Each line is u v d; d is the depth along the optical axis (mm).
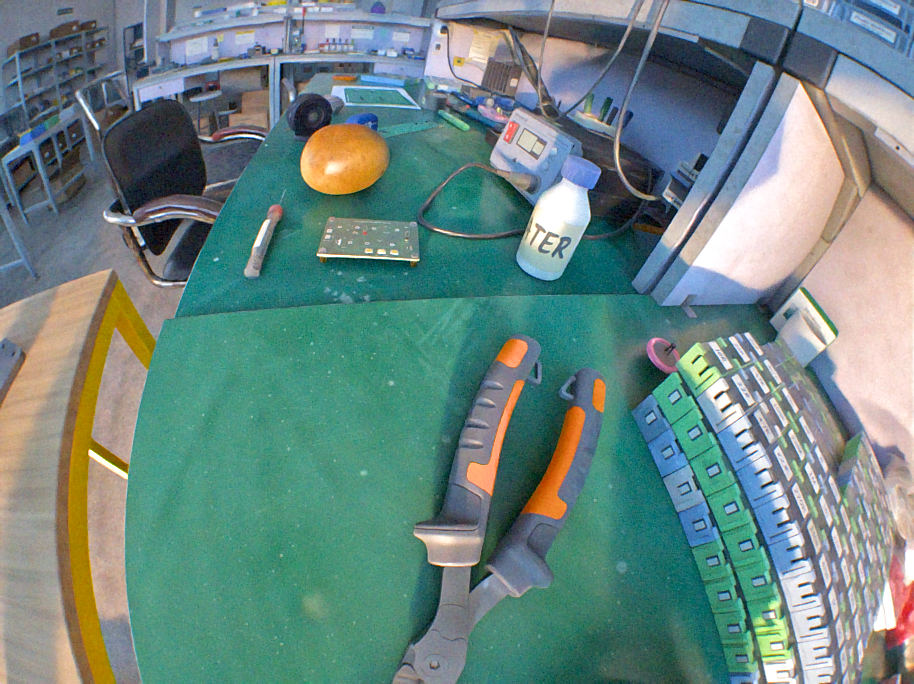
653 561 134
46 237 1046
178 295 1100
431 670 83
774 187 190
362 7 3811
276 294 211
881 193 169
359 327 196
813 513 96
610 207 395
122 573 440
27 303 154
